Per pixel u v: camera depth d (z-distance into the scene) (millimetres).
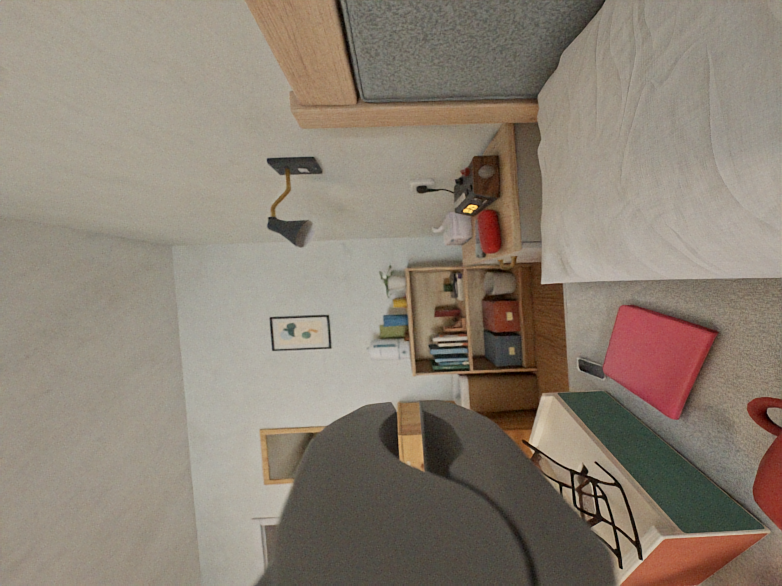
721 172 149
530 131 566
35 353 1177
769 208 139
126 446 1529
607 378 375
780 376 202
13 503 1081
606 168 225
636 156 195
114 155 669
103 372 1438
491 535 50
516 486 63
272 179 849
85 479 1326
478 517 54
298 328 1949
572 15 311
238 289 1950
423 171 833
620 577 256
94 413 1384
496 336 1691
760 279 210
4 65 401
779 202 135
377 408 129
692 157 160
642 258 227
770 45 121
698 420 262
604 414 336
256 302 1954
